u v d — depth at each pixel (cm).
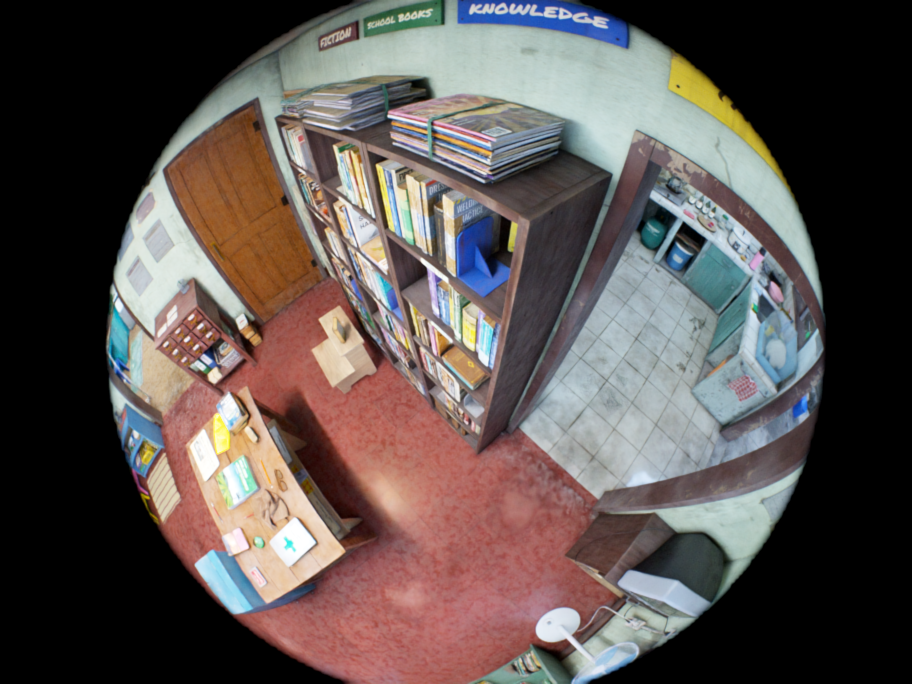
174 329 152.4
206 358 197.0
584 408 222.4
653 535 109.7
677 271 300.2
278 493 120.7
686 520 96.6
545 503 186.6
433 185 56.3
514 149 41.0
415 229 69.8
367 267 123.1
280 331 257.9
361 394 227.9
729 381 181.4
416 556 167.3
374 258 106.9
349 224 104.8
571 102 43.5
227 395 137.3
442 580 158.6
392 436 211.6
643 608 109.2
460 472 199.1
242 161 147.0
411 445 208.6
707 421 210.5
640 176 44.0
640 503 125.4
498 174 42.4
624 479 192.0
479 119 40.6
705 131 27.7
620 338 255.3
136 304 125.0
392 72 67.1
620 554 110.4
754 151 20.8
